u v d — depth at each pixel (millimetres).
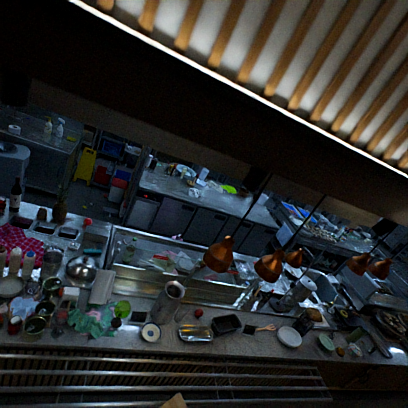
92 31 569
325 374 2597
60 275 1805
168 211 3657
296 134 799
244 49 662
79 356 1518
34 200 3411
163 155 6075
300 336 2321
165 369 1946
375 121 849
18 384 1697
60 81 609
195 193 3798
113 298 1863
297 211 5133
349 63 714
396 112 825
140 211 3574
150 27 586
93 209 3796
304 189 1669
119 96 649
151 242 2503
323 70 728
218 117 725
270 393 2628
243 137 772
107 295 1796
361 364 2485
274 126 771
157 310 1807
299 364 2322
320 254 4821
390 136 893
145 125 1266
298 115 788
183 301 2100
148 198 3482
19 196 2068
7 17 533
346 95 782
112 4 553
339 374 2724
